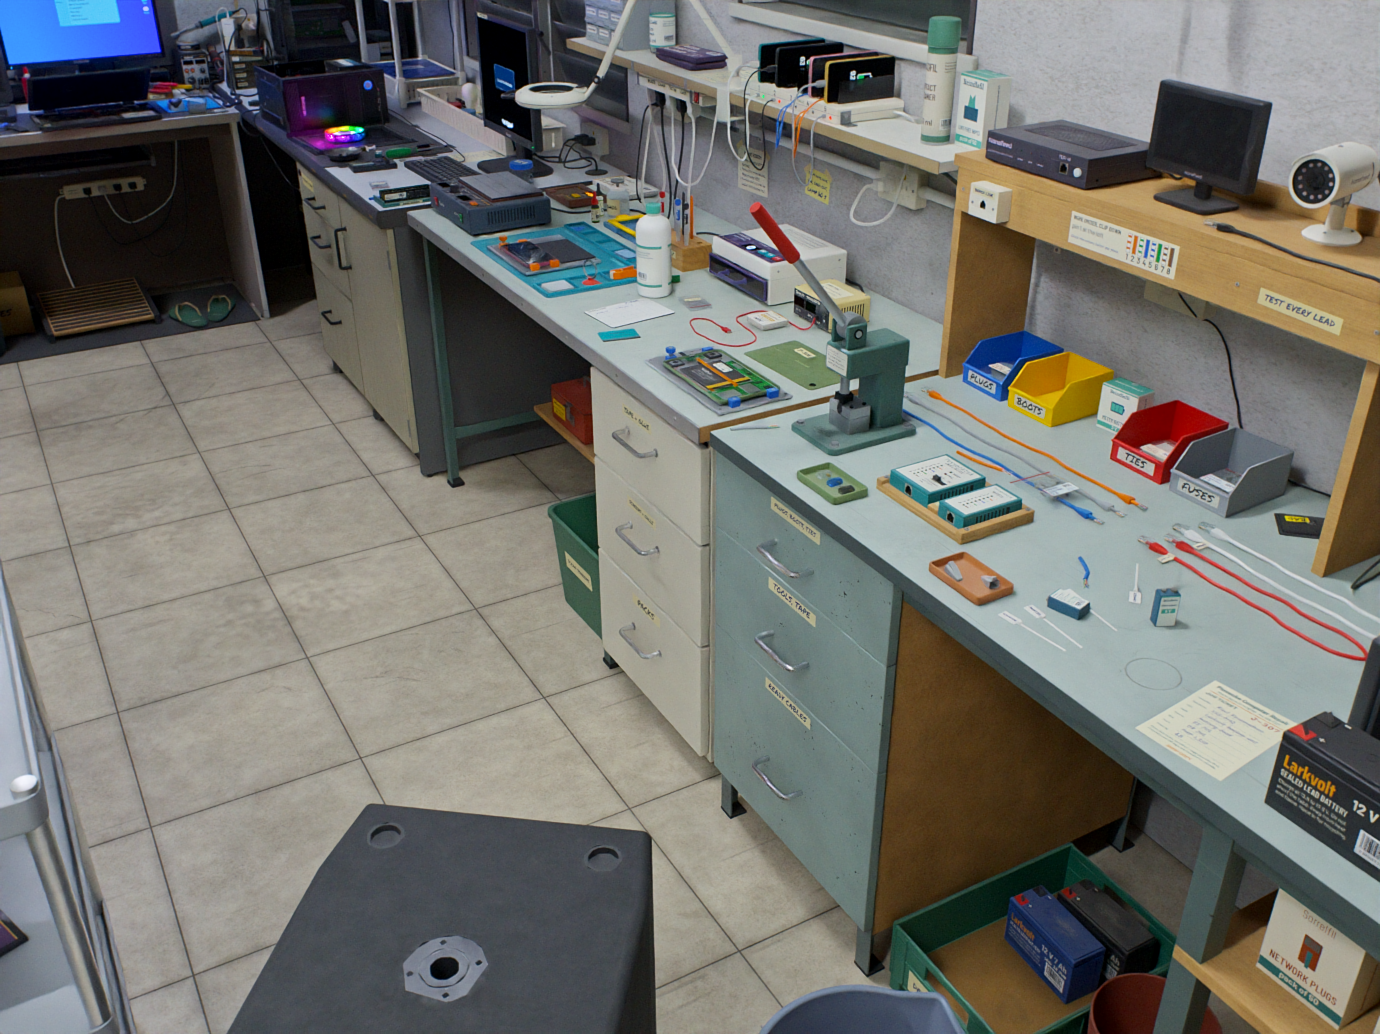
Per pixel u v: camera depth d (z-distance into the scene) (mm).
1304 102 1746
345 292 3808
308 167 3731
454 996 1466
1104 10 2002
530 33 3256
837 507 1827
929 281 2535
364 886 1616
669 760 2559
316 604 3060
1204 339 1987
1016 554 1712
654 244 2599
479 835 1695
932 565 1661
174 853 2335
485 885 1617
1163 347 2062
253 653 2884
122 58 4569
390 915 1573
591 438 3406
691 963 2112
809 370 2316
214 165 4873
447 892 1606
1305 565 1686
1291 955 1350
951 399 2157
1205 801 1297
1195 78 1887
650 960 1661
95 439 3856
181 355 4443
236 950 2137
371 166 3572
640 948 1559
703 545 2246
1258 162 1682
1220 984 1376
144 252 4901
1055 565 1687
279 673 2817
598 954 1520
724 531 2113
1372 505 1644
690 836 2371
